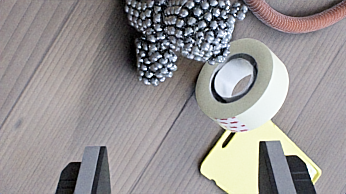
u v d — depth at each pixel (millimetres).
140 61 361
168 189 429
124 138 391
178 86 401
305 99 478
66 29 340
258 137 457
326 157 521
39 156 360
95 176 192
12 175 354
